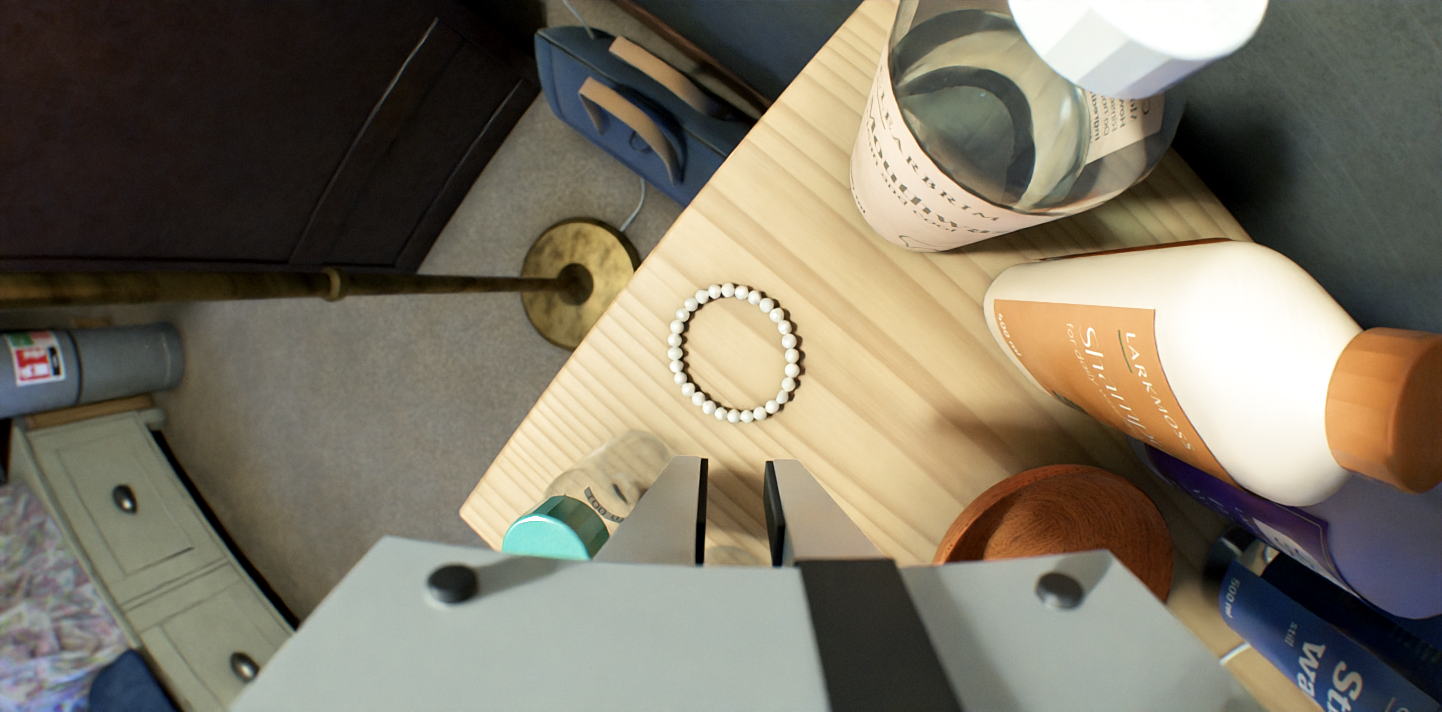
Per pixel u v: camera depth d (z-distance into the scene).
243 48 0.476
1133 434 0.168
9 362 0.727
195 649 0.902
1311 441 0.084
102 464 0.992
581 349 0.286
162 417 1.255
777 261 0.271
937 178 0.122
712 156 0.757
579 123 0.911
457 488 1.142
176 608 0.929
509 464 0.296
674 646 0.052
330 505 1.198
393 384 1.143
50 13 0.261
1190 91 0.220
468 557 0.062
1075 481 0.235
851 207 0.265
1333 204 0.188
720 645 0.052
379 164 0.816
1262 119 0.193
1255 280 0.094
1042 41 0.076
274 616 1.137
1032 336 0.199
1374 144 0.146
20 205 0.322
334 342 1.158
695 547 0.116
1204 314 0.100
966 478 0.268
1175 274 0.113
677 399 0.282
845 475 0.275
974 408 0.265
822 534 0.111
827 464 0.275
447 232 1.100
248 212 0.633
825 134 0.263
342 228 0.835
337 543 1.205
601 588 0.060
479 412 1.120
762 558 0.283
